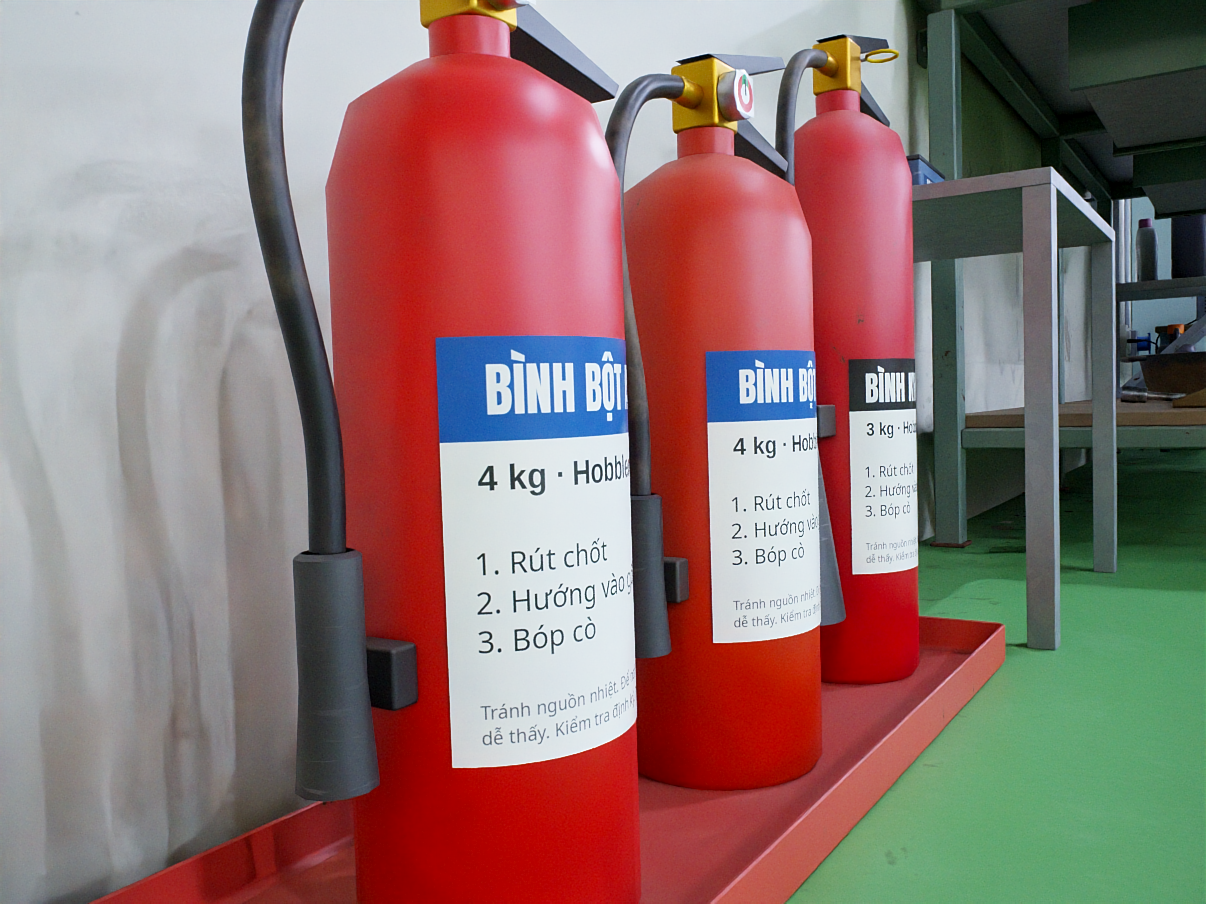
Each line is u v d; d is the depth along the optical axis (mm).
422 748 409
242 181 544
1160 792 599
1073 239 1258
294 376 375
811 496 625
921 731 667
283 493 567
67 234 465
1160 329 3567
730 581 596
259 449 554
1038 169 912
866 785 574
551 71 509
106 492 480
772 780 608
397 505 407
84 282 471
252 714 550
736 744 602
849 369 803
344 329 423
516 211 399
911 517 829
